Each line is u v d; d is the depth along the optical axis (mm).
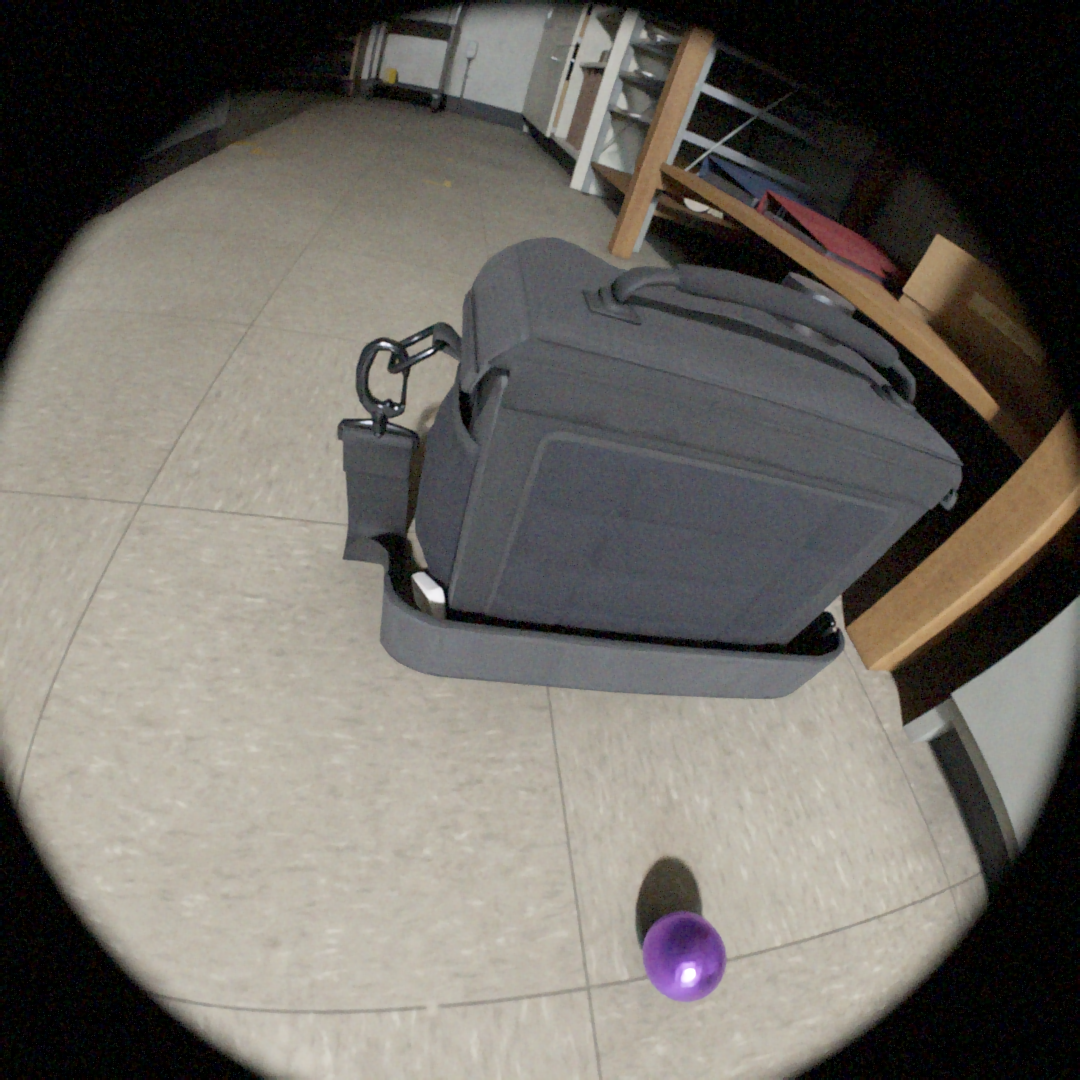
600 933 248
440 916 235
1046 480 292
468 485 272
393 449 315
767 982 248
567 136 1941
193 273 588
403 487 349
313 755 269
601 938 246
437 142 1735
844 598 500
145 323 489
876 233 1103
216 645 293
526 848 268
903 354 1041
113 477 349
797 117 1348
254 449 409
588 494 236
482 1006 213
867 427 226
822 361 260
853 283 534
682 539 264
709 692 358
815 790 340
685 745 337
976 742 323
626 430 217
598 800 296
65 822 206
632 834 288
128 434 381
